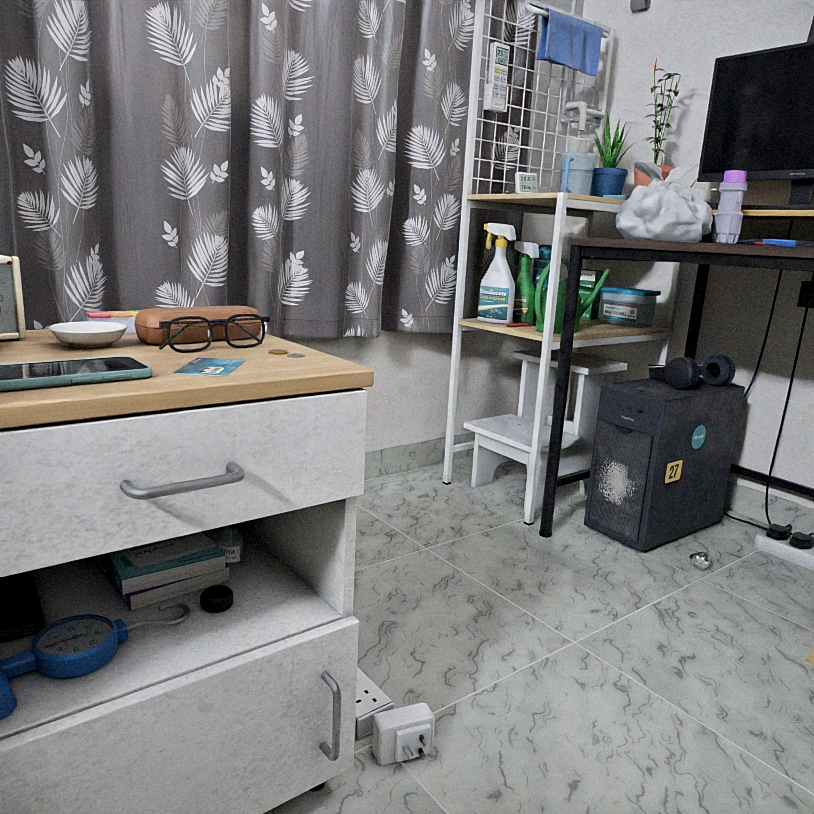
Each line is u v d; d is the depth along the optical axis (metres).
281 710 0.764
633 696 1.100
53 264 1.336
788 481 1.730
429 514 1.777
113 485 0.589
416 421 2.091
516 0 1.868
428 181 1.802
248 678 0.725
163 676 0.684
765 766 0.964
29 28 1.229
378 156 1.679
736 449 1.879
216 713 0.711
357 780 0.903
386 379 1.981
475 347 2.173
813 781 0.941
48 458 0.552
